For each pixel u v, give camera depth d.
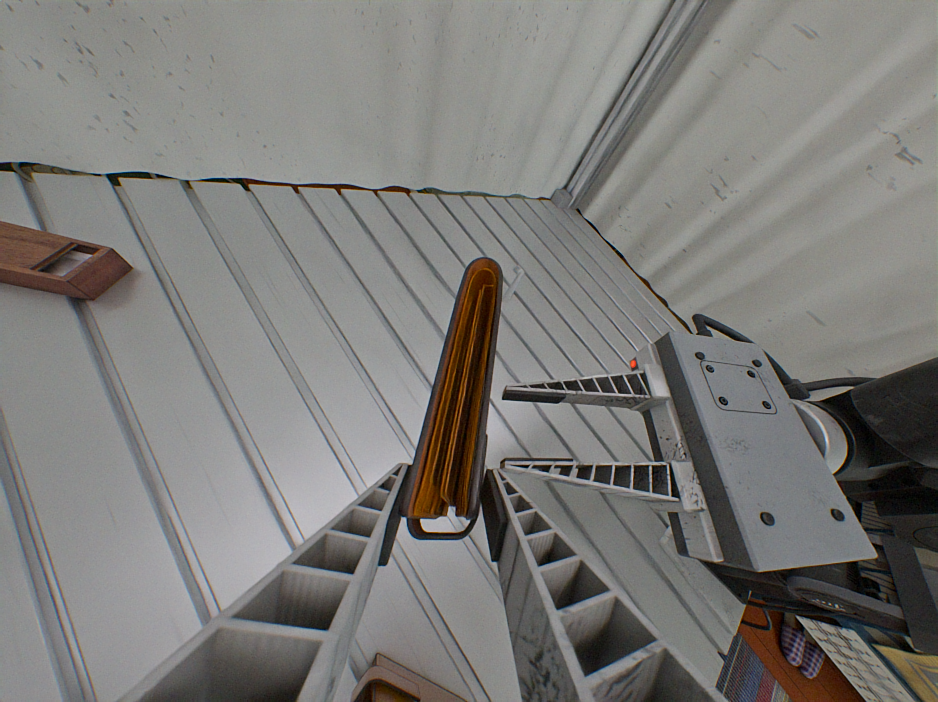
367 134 0.436
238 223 0.375
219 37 0.297
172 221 0.342
